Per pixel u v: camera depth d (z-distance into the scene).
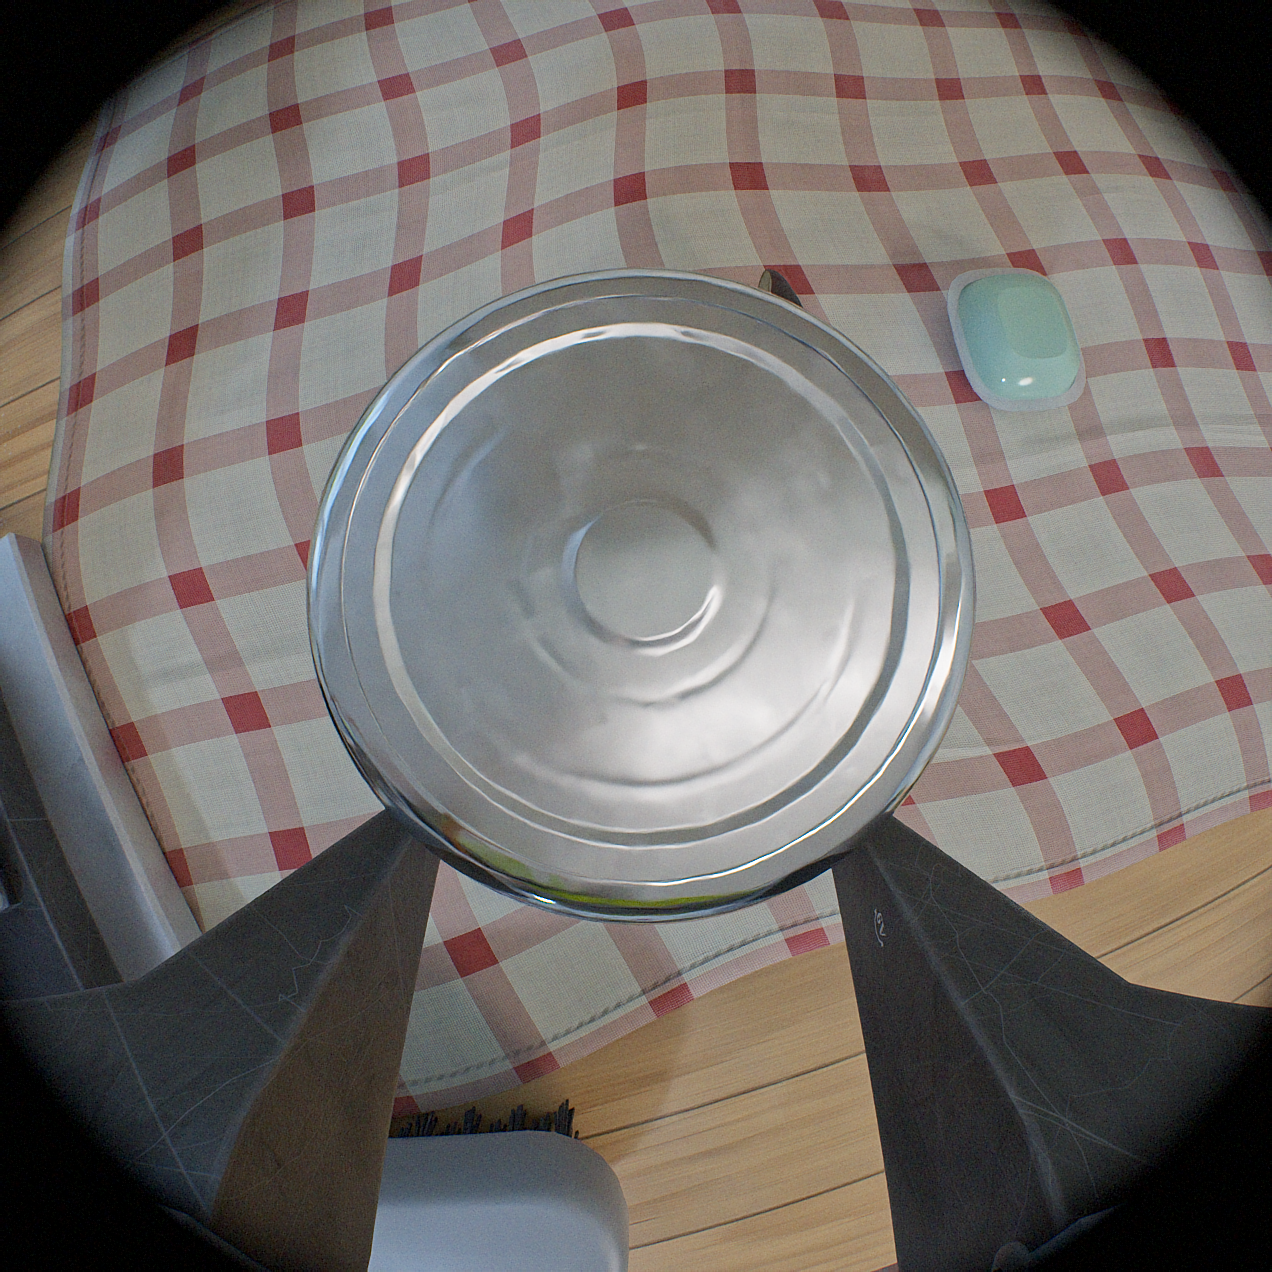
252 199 0.200
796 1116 0.172
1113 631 0.188
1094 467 0.194
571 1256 0.133
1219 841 0.182
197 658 0.183
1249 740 0.184
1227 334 0.201
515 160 0.203
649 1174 0.170
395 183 0.201
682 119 0.205
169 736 0.180
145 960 0.158
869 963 0.072
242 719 0.181
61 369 0.192
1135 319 0.200
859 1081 0.173
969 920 0.061
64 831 0.162
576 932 0.176
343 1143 0.054
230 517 0.188
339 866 0.070
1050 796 0.182
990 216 0.203
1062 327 0.179
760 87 0.207
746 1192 0.169
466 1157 0.144
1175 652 0.187
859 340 0.197
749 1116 0.172
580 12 0.211
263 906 0.063
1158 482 0.194
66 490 0.188
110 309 0.195
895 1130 0.061
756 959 0.176
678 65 0.208
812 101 0.207
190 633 0.184
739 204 0.202
